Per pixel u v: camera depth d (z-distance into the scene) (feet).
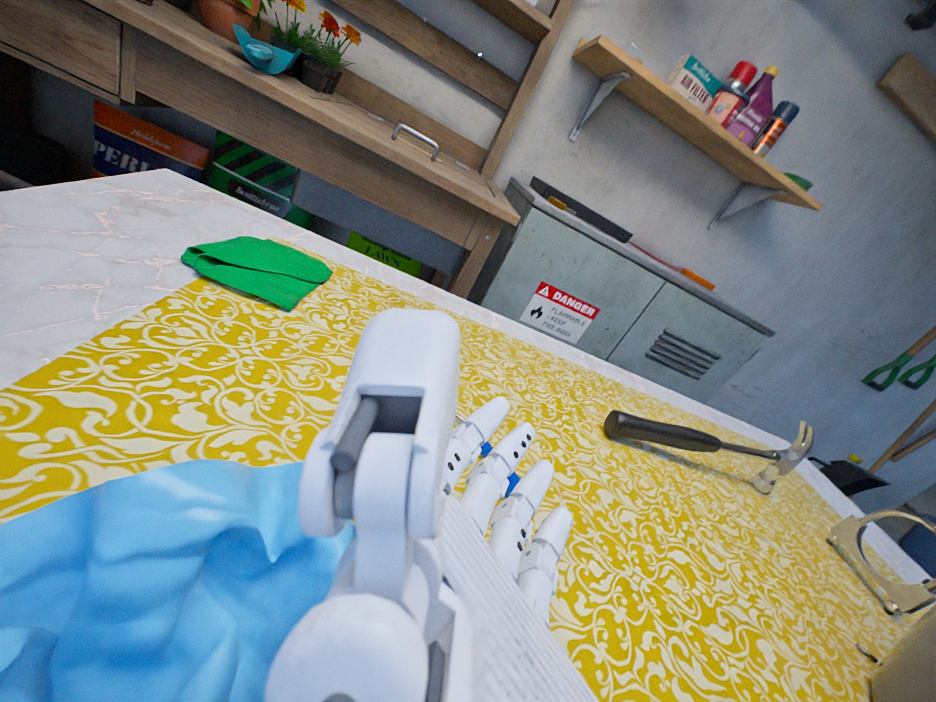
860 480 5.455
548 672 0.250
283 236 1.712
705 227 4.628
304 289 1.402
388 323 0.231
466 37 3.468
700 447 1.688
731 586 1.211
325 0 3.247
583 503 1.195
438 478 0.188
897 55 3.879
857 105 4.086
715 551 1.324
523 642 0.242
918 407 6.741
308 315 1.309
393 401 0.197
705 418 2.483
